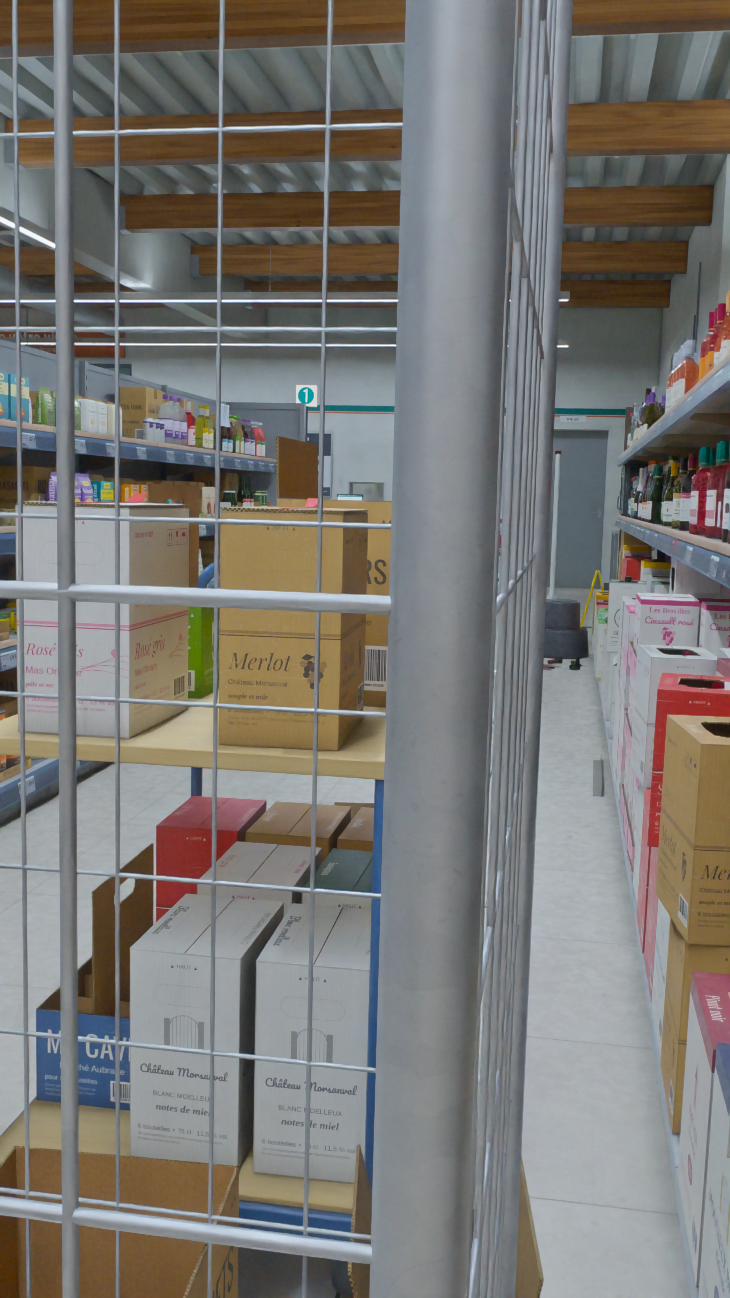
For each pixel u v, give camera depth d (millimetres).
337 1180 1655
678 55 7300
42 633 1600
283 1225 1050
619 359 15342
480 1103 548
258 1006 1642
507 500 513
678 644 3445
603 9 5831
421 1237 268
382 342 14506
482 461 249
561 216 906
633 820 3302
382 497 16076
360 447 16045
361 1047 1626
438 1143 266
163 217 10653
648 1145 2145
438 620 250
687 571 4264
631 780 3487
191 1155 1688
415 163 242
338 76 7535
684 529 4701
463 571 250
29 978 2805
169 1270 1539
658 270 12030
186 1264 1535
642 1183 2024
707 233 10177
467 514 248
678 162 9234
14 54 965
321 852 2163
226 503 7153
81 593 272
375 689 1888
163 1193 1527
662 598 3481
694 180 10101
